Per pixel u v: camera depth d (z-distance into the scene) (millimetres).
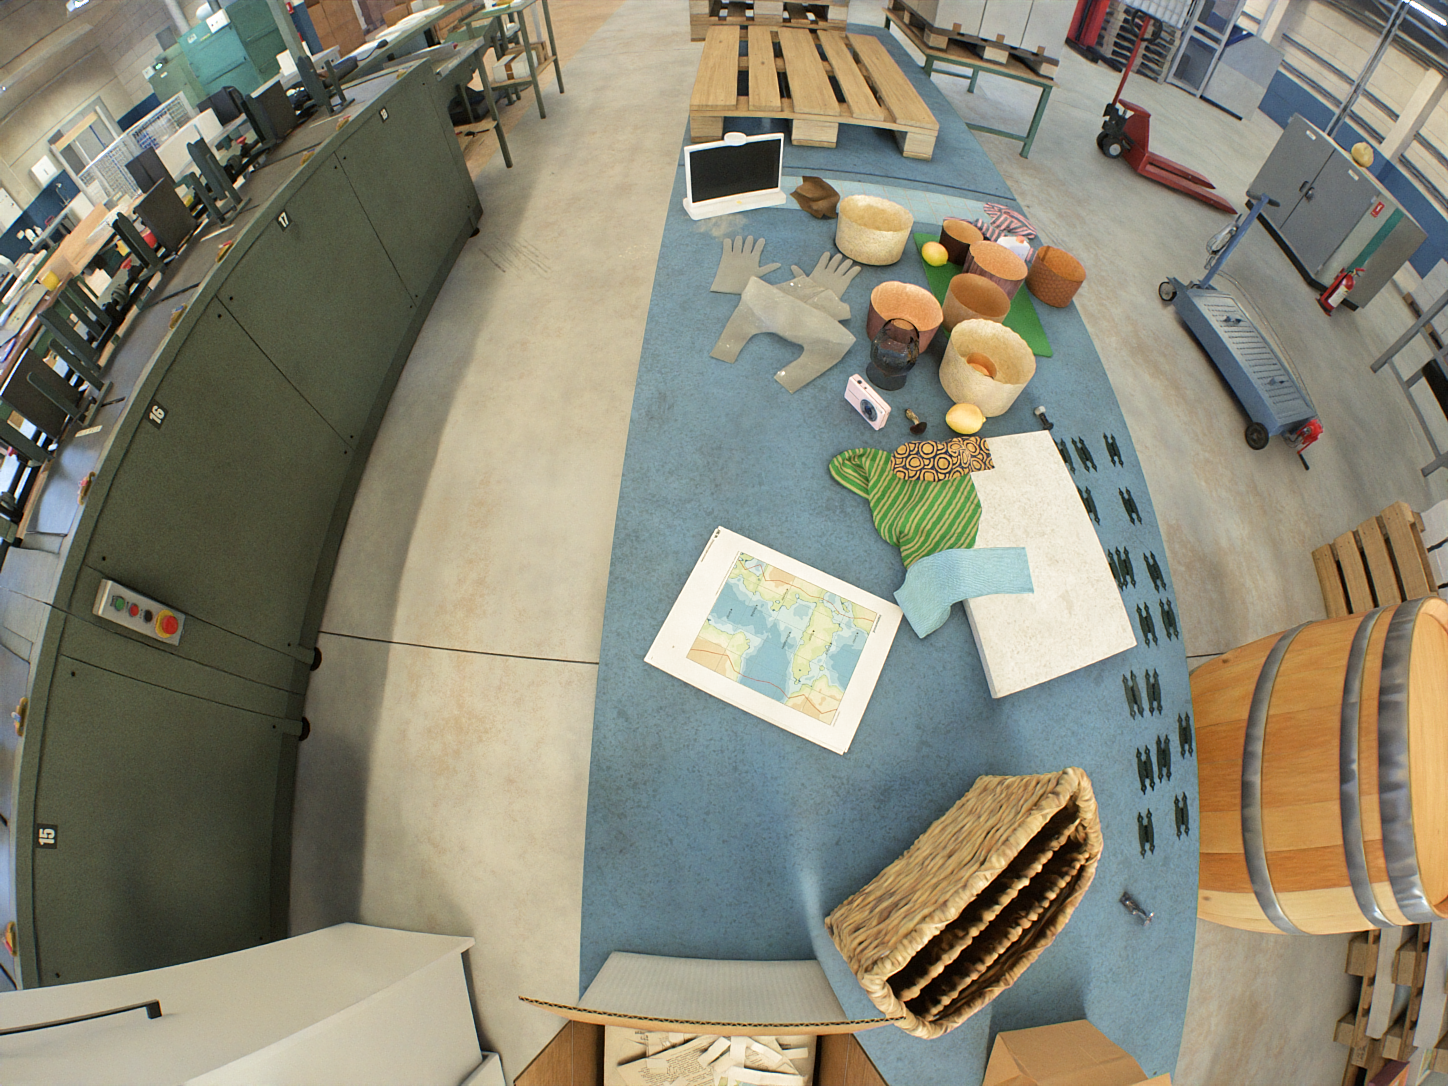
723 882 683
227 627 983
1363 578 1109
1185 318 1813
